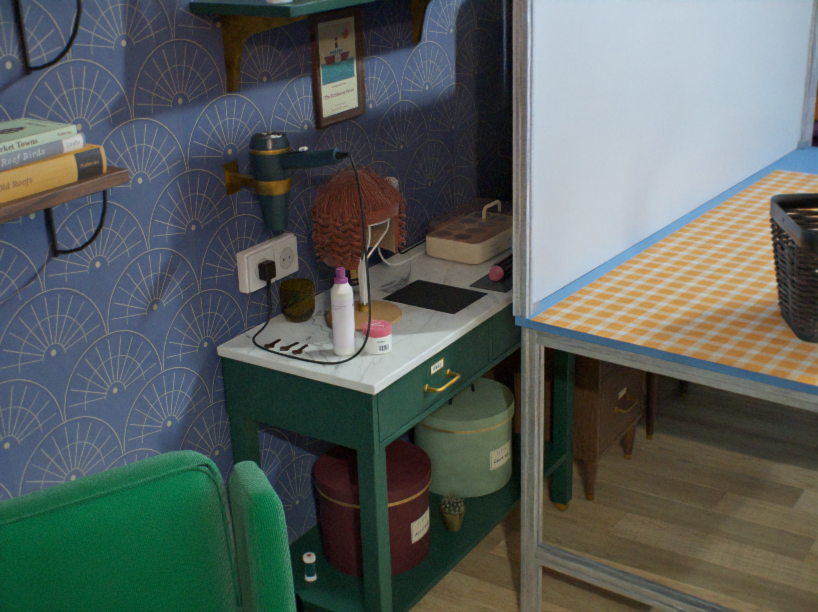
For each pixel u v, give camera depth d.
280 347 2.466
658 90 2.934
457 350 2.574
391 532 2.659
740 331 2.431
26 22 1.959
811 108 3.856
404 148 3.026
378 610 2.497
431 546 2.813
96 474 1.799
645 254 2.920
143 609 1.786
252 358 2.439
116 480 1.774
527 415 2.645
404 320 2.594
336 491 2.633
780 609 2.857
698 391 4.028
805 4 3.695
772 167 3.681
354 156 2.840
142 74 2.203
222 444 2.597
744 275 2.751
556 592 2.955
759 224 3.122
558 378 3.166
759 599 2.898
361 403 2.325
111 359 2.262
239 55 2.376
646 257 2.898
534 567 2.773
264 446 2.731
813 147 3.908
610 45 2.678
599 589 2.961
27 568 1.679
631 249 2.963
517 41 2.339
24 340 2.072
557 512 3.316
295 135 2.630
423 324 2.567
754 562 3.050
